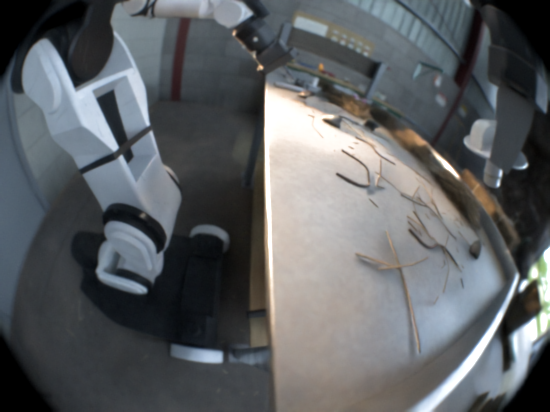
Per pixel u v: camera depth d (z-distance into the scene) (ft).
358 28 5.217
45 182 1.955
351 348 0.300
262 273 2.375
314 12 4.858
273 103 1.260
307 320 0.332
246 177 4.369
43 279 1.312
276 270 0.396
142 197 0.826
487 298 0.477
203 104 7.769
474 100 7.125
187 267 2.207
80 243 1.344
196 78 6.837
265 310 1.824
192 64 6.304
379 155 1.121
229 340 2.208
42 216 1.921
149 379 1.382
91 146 0.517
